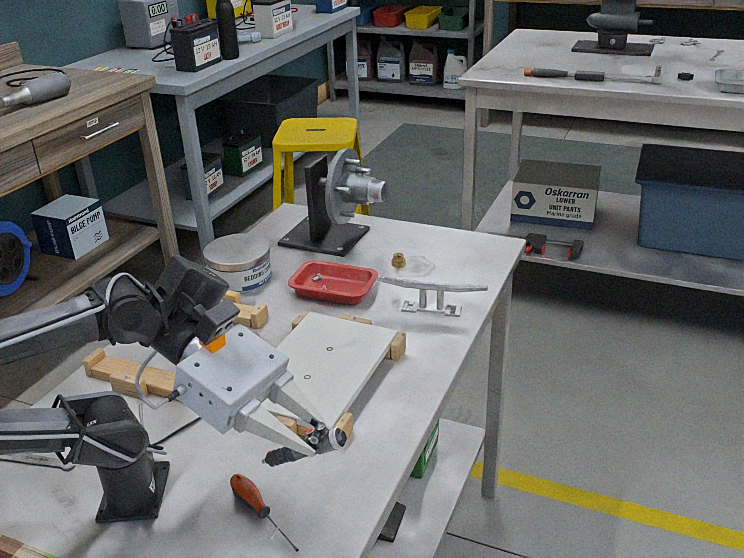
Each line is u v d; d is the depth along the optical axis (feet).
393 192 12.079
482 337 8.420
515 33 9.207
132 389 3.800
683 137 13.853
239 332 2.986
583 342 8.268
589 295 9.123
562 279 9.481
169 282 2.898
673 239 8.238
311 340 4.037
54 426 2.789
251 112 11.927
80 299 2.705
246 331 3.010
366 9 16.412
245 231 11.011
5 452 2.694
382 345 3.973
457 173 12.691
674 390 7.493
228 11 9.305
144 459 3.085
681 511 6.139
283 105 11.844
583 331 8.455
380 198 4.940
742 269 7.930
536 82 7.271
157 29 10.244
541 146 13.691
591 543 5.890
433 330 4.280
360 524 3.063
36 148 7.028
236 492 3.156
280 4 10.625
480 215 11.212
